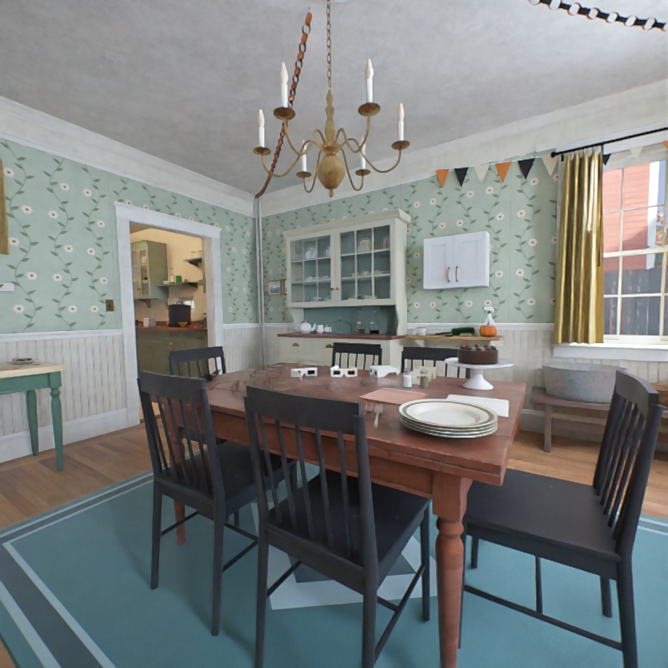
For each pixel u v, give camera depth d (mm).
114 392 3189
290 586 1322
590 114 2643
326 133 1461
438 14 1833
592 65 2234
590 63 2216
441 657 897
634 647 842
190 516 1456
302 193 4232
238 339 4460
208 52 2073
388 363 3206
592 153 2574
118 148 3144
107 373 3134
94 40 1969
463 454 787
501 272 3061
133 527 1709
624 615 848
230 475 1302
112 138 3051
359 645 1083
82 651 1078
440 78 2335
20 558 1501
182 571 1409
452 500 837
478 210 3134
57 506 1921
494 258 3085
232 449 1555
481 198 3114
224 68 2209
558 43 2045
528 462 2385
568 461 2391
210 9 1782
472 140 3094
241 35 1951
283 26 1894
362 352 2274
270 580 1354
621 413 1079
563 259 2680
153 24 1868
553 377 2550
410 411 990
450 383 1572
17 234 2586
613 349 2647
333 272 3653
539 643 1080
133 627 1158
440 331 3392
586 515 1013
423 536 1141
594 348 2712
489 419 895
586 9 1554
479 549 1512
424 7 1790
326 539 924
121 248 3200
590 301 2588
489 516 1016
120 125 2846
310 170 3796
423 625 1149
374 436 911
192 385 1085
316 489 1188
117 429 3206
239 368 4485
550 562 1427
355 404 757
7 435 2557
